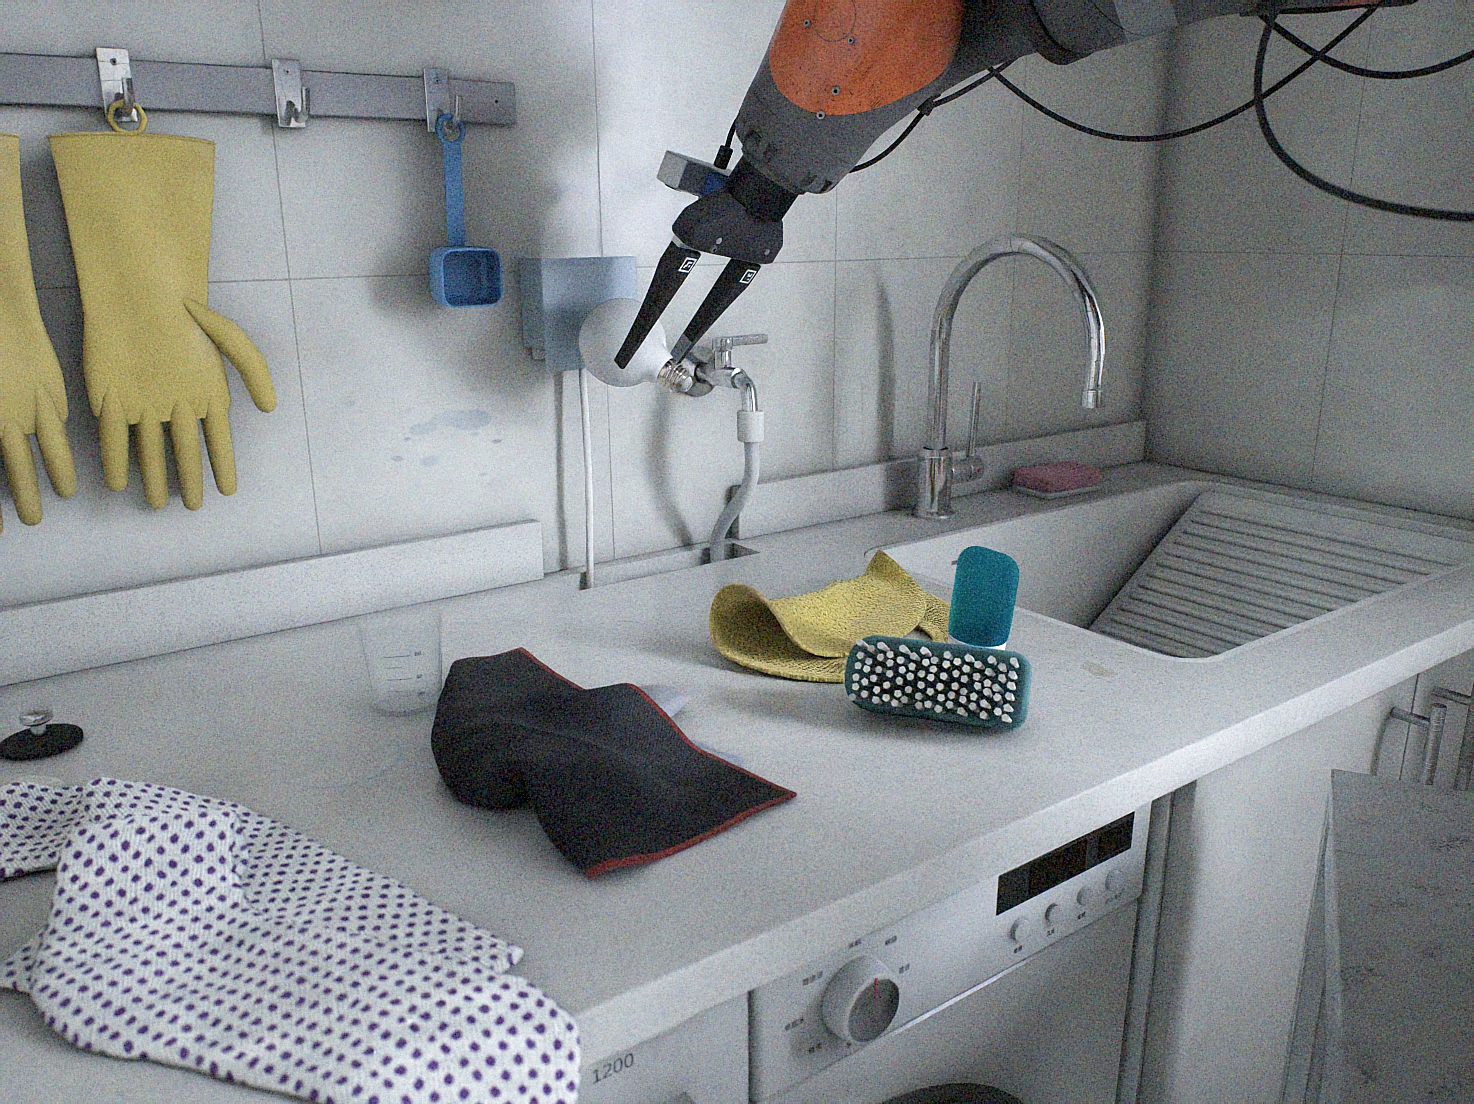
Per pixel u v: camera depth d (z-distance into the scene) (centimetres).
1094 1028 89.7
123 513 91.5
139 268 84.2
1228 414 155.0
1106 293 156.4
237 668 91.0
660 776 71.4
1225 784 88.3
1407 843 73.3
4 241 79.1
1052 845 69.1
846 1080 72.9
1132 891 87.5
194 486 89.8
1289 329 146.0
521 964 54.0
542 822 62.7
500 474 109.9
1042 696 84.0
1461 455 131.7
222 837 57.1
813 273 126.4
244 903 56.1
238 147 90.3
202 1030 48.3
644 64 108.9
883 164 128.6
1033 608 139.4
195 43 86.9
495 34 100.0
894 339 135.6
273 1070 46.1
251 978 51.2
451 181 97.1
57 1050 48.4
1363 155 134.9
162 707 83.6
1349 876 69.7
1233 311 151.8
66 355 86.6
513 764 63.7
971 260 123.6
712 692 85.4
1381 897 67.4
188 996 50.1
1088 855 82.6
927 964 74.4
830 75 81.8
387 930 55.3
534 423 110.8
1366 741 101.7
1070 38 77.5
